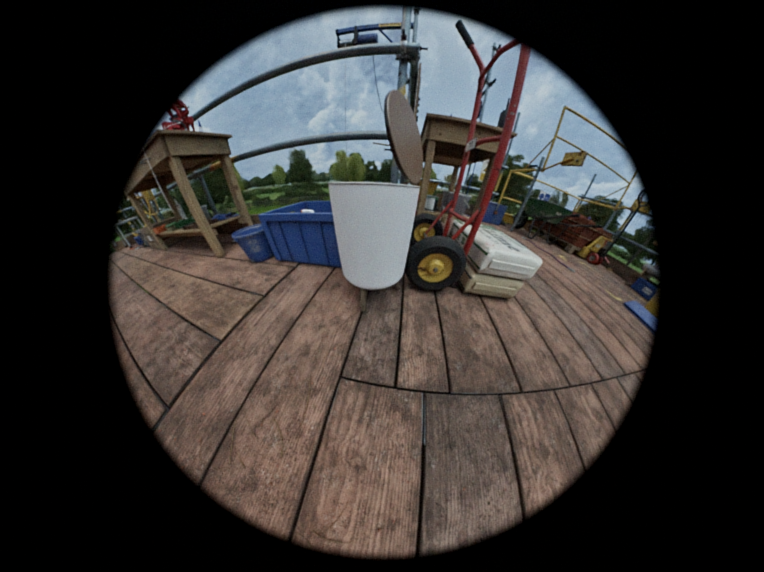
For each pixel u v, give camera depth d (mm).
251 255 653
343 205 264
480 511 105
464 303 539
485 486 136
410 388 299
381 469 174
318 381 295
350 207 260
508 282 497
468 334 423
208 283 523
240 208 811
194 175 725
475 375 319
